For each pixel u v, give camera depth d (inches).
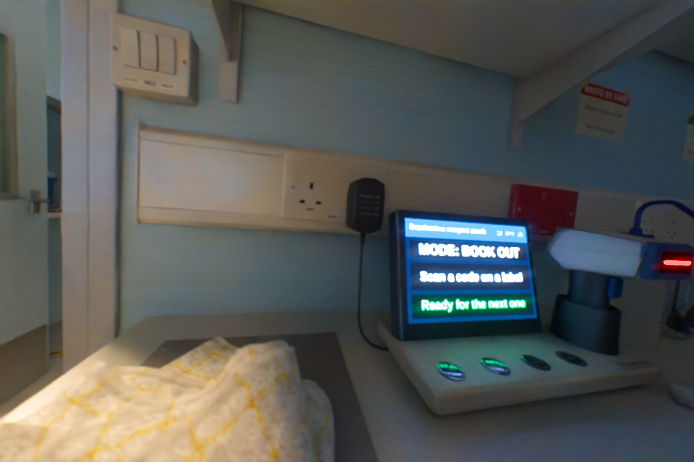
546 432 7.12
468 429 7.03
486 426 7.18
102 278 11.69
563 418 7.70
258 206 11.47
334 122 14.13
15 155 42.71
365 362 9.91
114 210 11.59
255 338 11.08
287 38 13.14
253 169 11.28
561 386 8.20
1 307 42.01
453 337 10.64
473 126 16.40
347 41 13.92
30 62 44.41
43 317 49.53
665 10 10.17
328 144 14.15
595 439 7.01
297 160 11.37
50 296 62.34
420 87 15.24
